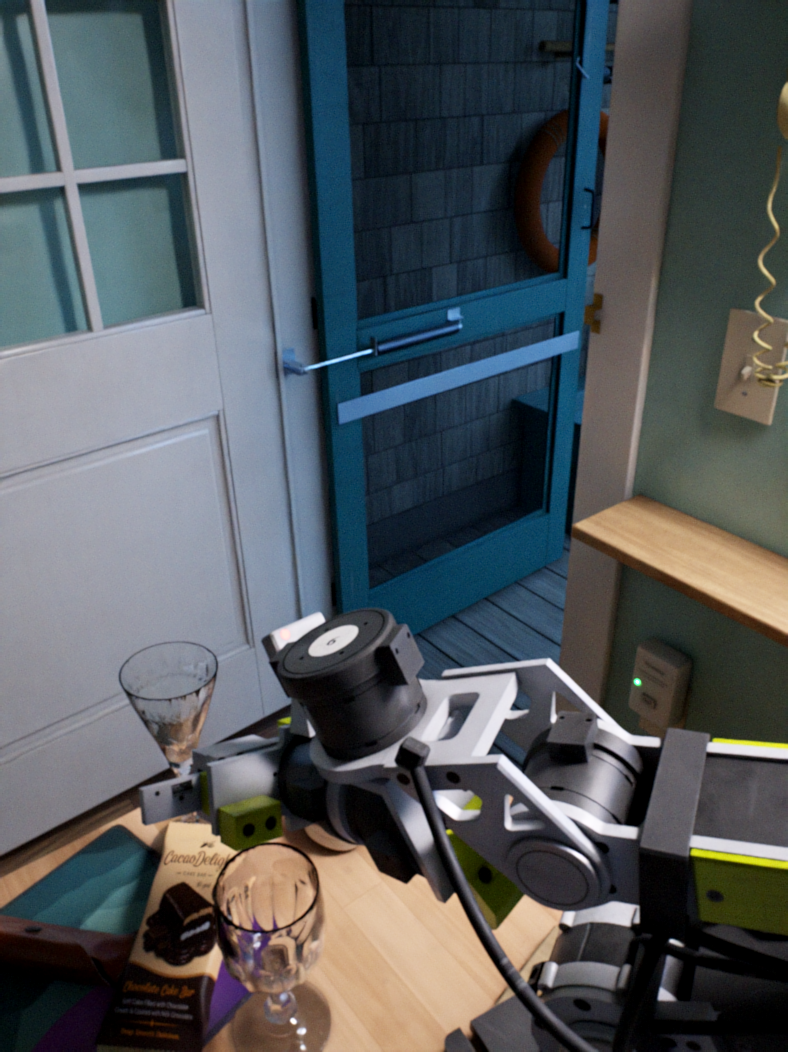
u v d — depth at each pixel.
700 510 1.008
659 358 0.985
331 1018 0.592
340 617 0.429
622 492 1.077
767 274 0.803
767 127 0.798
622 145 0.914
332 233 1.766
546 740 0.380
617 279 0.977
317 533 2.109
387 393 2.030
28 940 0.601
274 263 1.749
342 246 1.794
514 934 0.647
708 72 0.826
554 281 2.281
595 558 1.155
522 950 0.635
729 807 0.344
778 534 0.933
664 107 0.859
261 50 1.560
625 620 1.169
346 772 0.390
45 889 0.685
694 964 0.387
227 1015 0.591
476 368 2.199
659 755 0.386
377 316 1.947
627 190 0.927
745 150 0.823
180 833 0.696
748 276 0.864
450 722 0.409
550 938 0.626
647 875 0.335
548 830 0.348
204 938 0.614
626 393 1.021
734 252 0.867
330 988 0.611
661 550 0.950
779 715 1.009
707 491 0.991
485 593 2.606
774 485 0.917
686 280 0.923
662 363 0.984
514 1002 0.574
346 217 1.773
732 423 0.935
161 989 0.586
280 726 0.498
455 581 2.485
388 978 0.617
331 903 0.674
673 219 0.911
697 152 0.864
